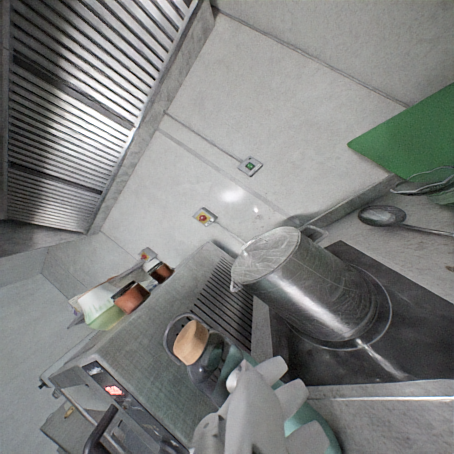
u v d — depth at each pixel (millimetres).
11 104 538
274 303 255
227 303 450
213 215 731
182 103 652
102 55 496
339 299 222
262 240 372
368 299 229
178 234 894
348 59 415
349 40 377
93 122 623
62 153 684
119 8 438
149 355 251
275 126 559
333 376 200
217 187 715
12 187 754
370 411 160
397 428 142
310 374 219
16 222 911
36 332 1509
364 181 517
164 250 980
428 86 365
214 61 563
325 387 197
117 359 227
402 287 231
